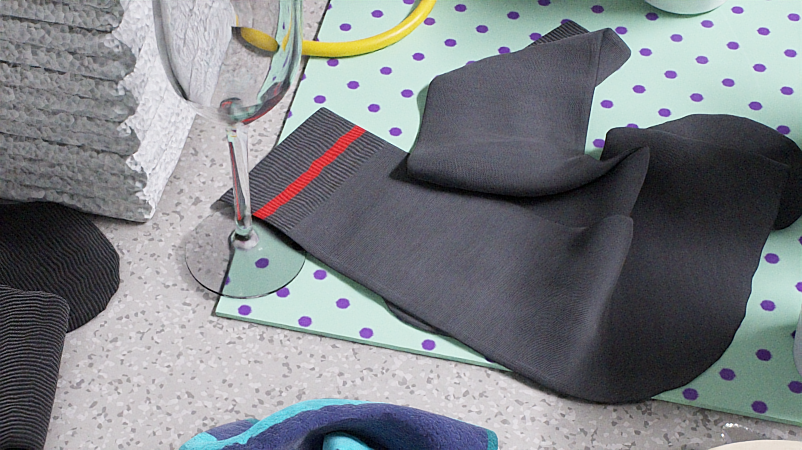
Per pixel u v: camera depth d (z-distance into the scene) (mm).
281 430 579
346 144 730
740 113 736
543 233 683
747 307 661
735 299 661
